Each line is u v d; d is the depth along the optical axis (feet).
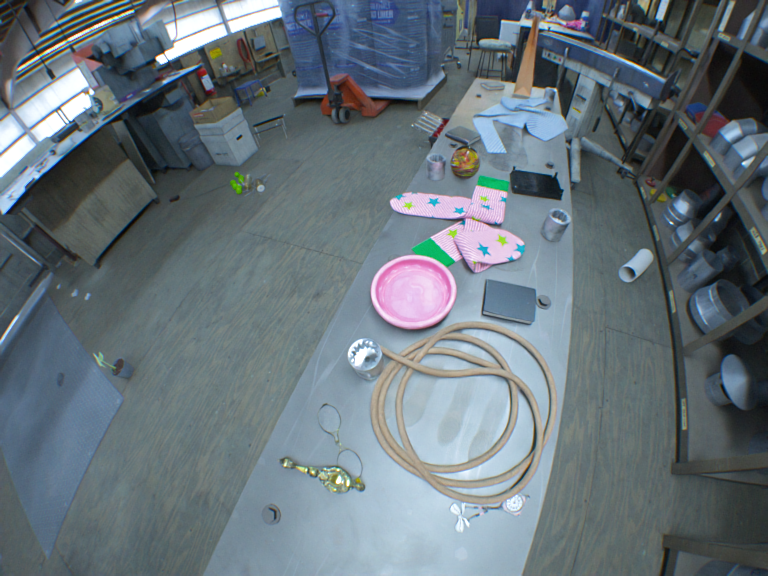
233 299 4.986
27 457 3.079
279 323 4.618
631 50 8.494
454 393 1.105
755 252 3.646
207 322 4.743
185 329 4.693
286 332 4.512
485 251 1.442
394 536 0.822
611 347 3.848
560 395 1.046
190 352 4.413
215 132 6.959
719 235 4.533
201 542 2.713
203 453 3.441
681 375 3.201
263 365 4.208
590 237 5.140
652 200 5.071
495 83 2.950
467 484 0.882
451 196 1.780
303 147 8.041
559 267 1.404
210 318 4.787
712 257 3.466
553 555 2.437
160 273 5.616
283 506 0.894
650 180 5.604
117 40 4.452
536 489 0.861
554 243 1.499
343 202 6.247
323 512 0.880
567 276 1.368
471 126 2.346
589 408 3.402
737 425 2.496
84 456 3.265
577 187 6.063
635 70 3.812
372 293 1.291
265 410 3.802
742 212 2.453
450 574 0.728
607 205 5.661
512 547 0.756
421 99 8.481
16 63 9.321
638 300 4.241
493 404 1.063
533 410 1.007
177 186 7.857
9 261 4.857
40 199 4.043
